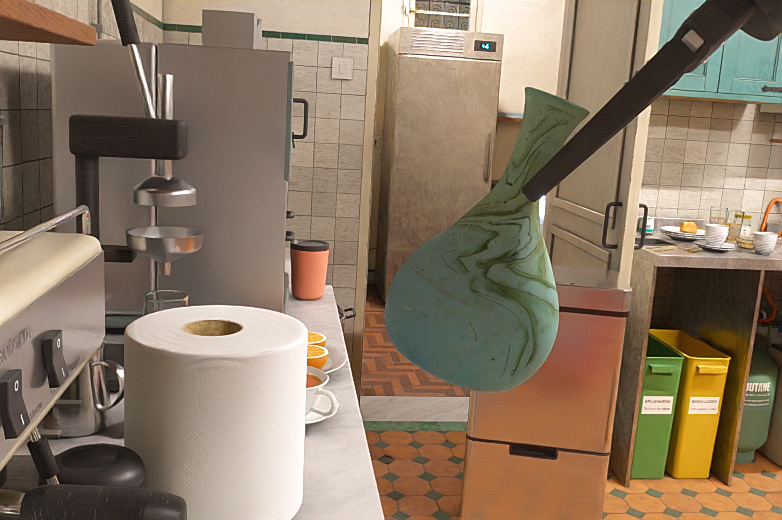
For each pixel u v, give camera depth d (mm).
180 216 1356
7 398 366
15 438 371
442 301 461
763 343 3239
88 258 537
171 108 1132
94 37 964
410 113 5047
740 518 2671
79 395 964
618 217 2471
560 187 3073
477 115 5106
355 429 1048
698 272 3173
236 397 722
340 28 2991
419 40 4965
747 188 3336
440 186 5169
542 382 2247
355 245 3165
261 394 735
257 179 1361
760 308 3458
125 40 1162
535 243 480
